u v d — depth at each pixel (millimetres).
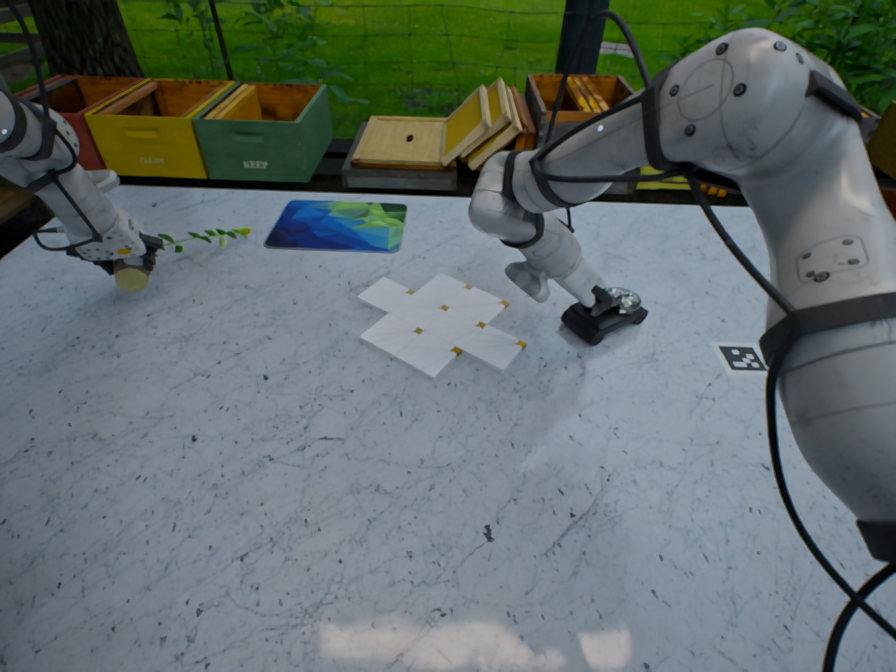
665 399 837
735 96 333
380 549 641
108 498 690
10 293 1030
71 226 776
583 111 1884
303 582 610
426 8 7288
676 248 1194
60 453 743
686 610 592
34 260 1121
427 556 635
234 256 1144
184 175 2117
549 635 570
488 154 1899
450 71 4872
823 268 312
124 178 2338
